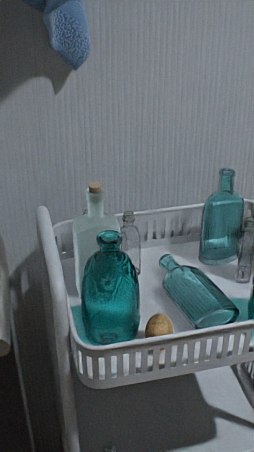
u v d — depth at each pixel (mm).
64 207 981
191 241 1037
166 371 761
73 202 980
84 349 718
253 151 1012
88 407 1089
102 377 763
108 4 818
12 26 802
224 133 979
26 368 1155
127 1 822
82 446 927
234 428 1044
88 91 883
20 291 1051
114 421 1061
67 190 965
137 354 800
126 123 927
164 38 866
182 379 1151
